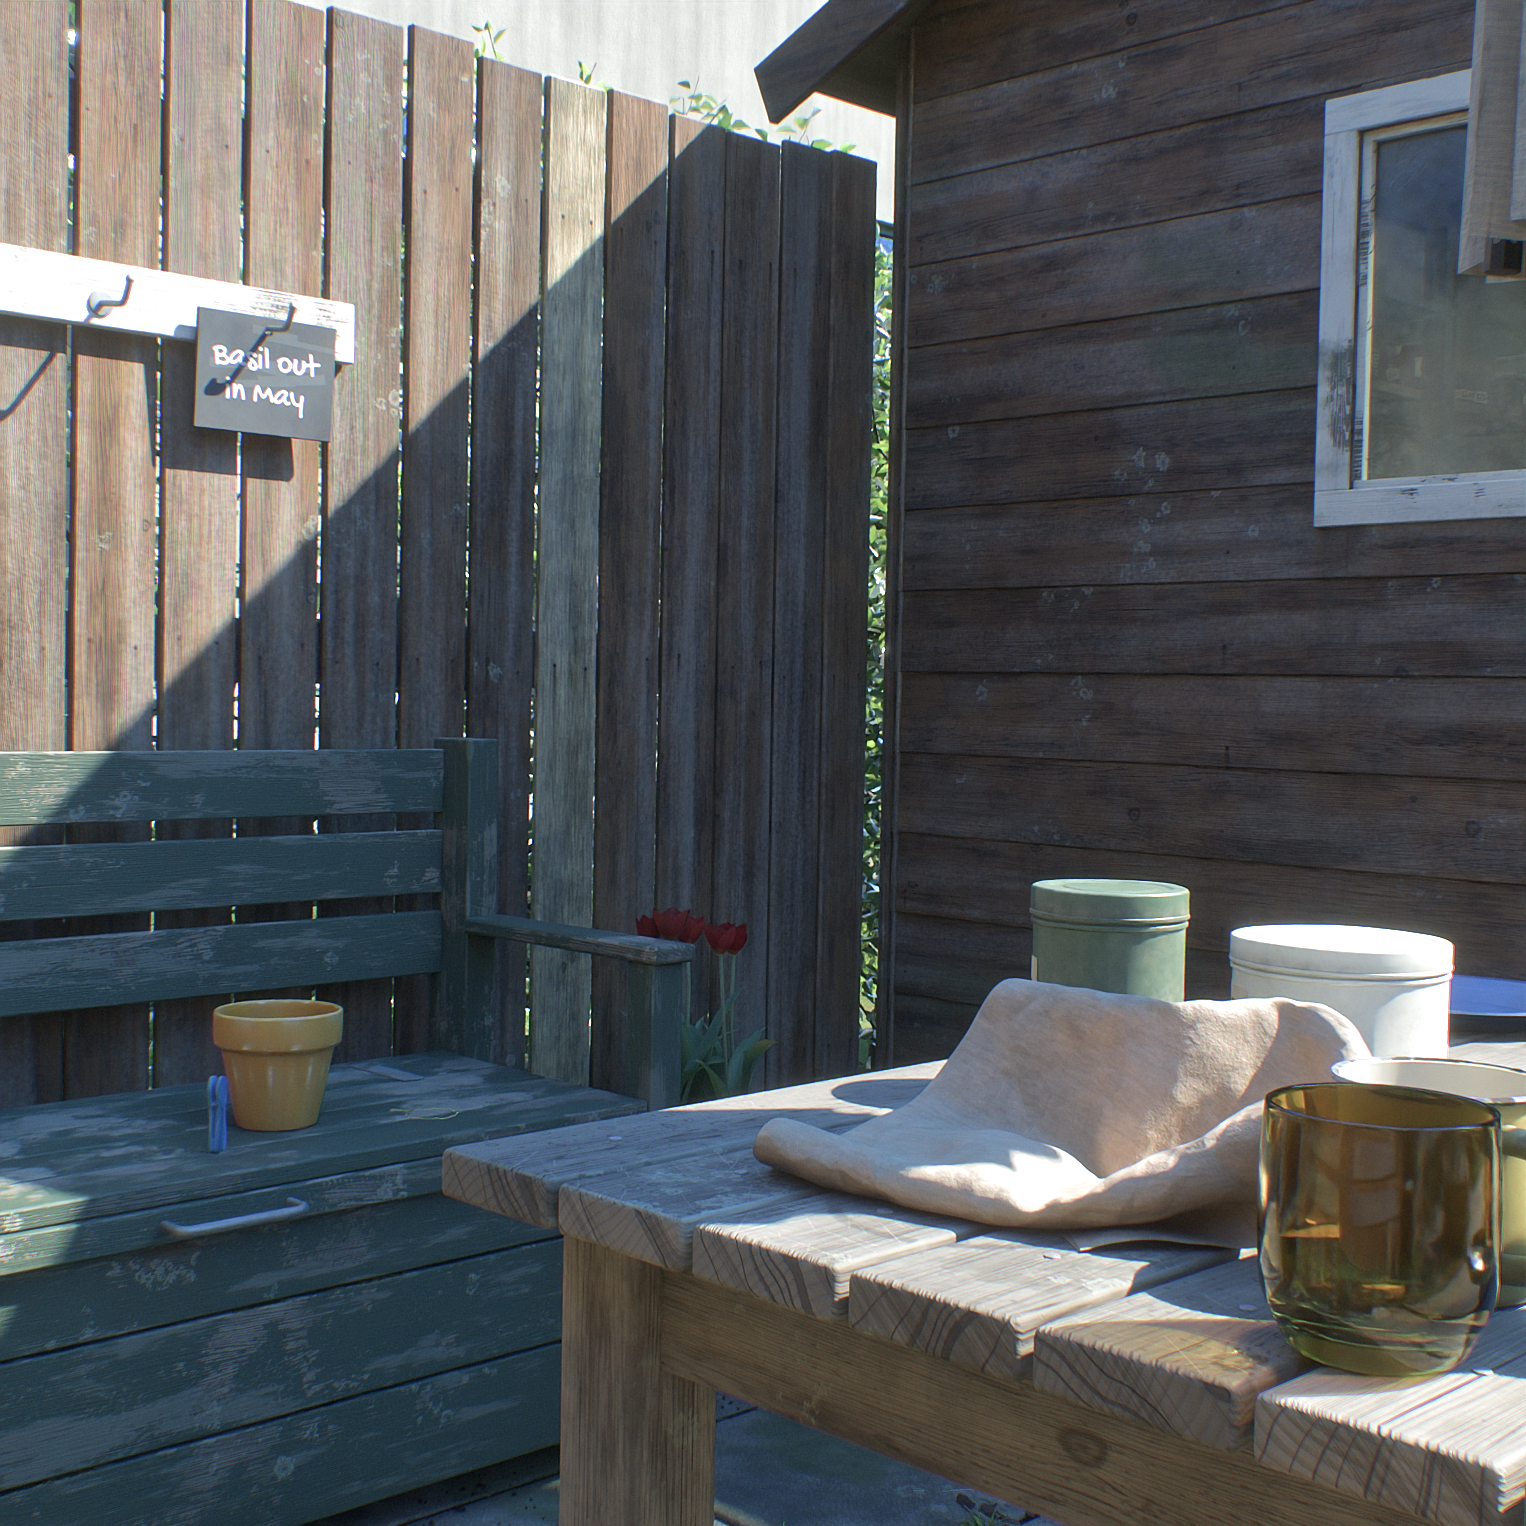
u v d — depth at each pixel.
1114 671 3.083
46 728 2.421
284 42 2.613
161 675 2.526
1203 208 2.962
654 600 3.098
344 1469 2.142
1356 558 2.788
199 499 2.551
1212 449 2.957
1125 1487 0.750
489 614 2.877
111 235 2.455
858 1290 0.759
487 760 2.690
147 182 2.485
